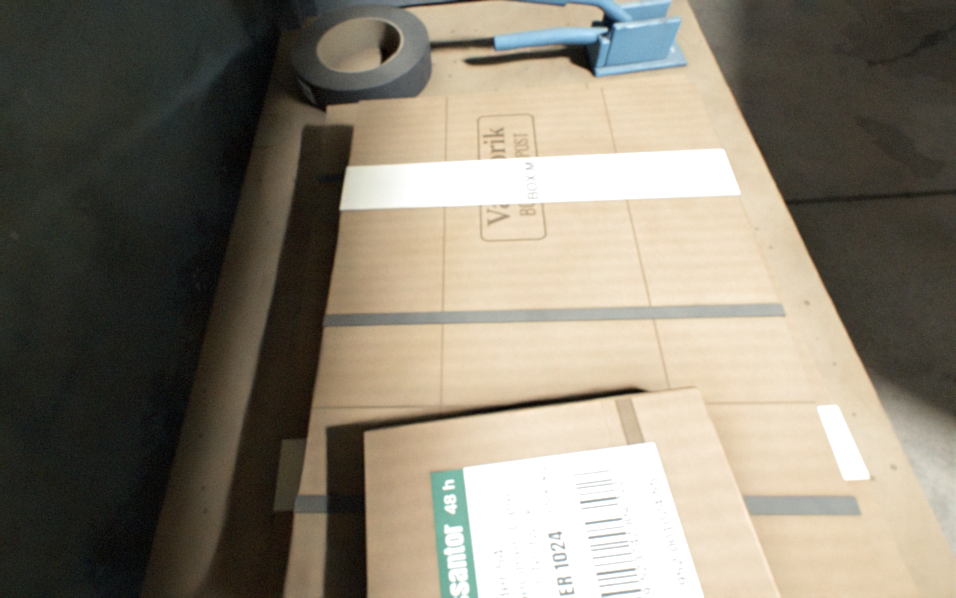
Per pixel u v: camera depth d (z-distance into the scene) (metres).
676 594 0.246
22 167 0.362
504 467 0.282
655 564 0.253
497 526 0.267
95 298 0.425
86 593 0.398
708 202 0.417
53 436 0.375
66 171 0.402
